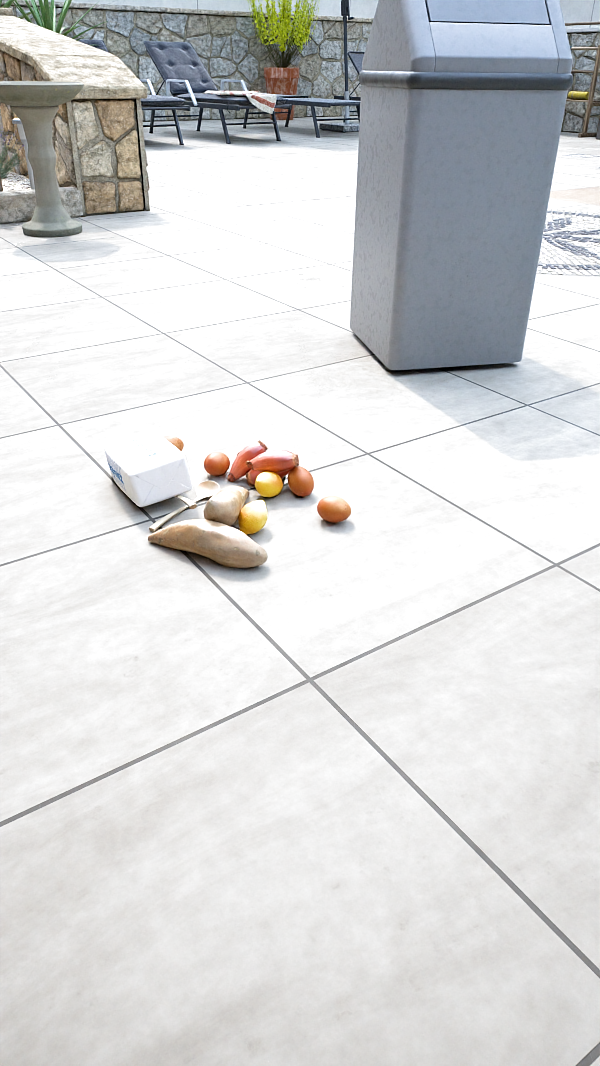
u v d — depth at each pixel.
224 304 2.341
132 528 1.205
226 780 0.782
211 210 3.860
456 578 1.095
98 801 0.758
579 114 8.755
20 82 3.171
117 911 0.659
